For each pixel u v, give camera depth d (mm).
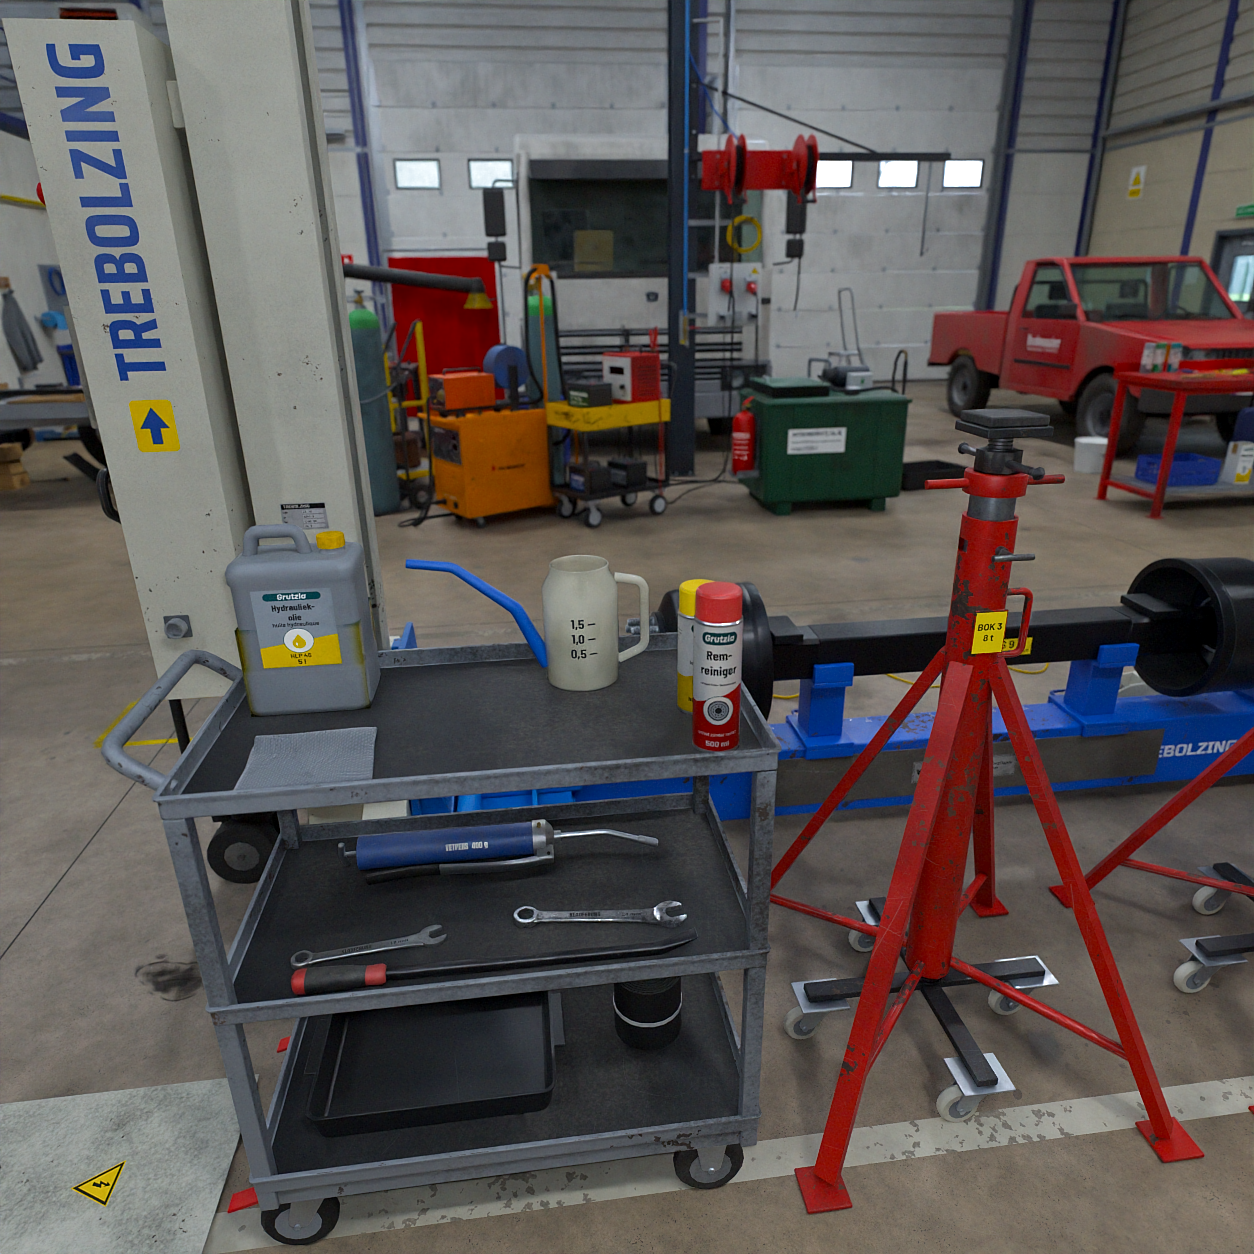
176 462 1815
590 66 12327
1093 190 13763
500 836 1526
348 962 1312
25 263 10321
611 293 7679
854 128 13060
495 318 9301
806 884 2308
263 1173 1318
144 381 1751
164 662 1967
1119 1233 1447
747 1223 1472
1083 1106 1671
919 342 14358
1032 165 13639
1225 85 11327
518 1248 1440
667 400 5845
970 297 14198
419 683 1441
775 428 5815
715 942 1340
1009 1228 1458
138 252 1668
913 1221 1471
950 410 11098
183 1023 1899
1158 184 12544
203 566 1901
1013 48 12955
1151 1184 1525
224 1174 1557
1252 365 6203
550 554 5264
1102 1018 1871
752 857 1228
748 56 12610
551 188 9107
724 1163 1501
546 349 5867
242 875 2336
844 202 13421
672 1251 1431
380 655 1498
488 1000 1679
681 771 1153
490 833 1528
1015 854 2416
